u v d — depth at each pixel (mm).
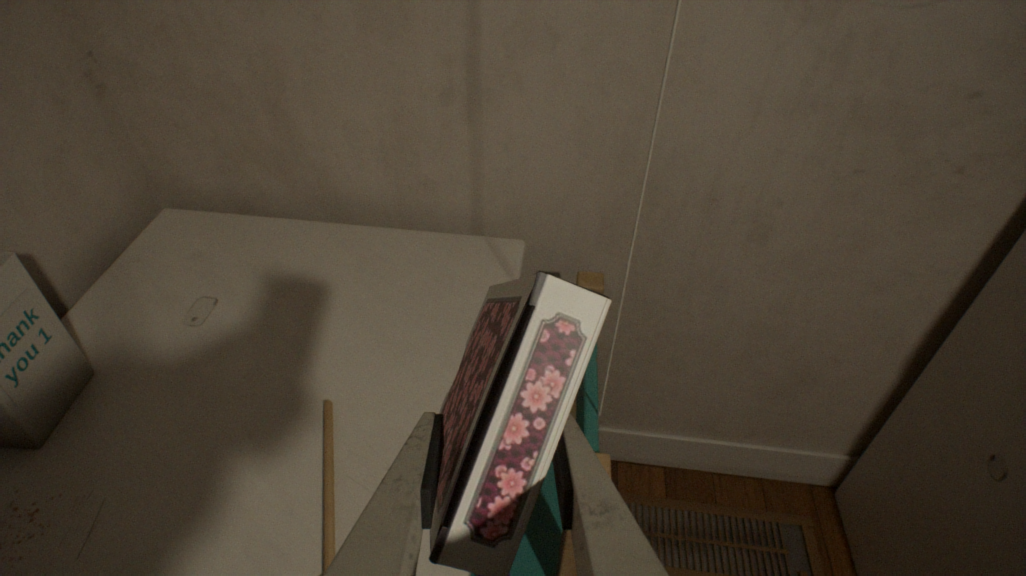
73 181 703
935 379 813
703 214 748
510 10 619
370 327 653
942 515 773
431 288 699
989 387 712
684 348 906
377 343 636
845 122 649
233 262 730
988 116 625
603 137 698
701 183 720
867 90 624
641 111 671
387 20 642
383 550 105
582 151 713
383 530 110
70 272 711
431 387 595
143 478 521
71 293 715
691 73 636
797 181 702
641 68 640
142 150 798
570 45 634
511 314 148
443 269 723
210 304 677
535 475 133
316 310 671
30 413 528
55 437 551
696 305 847
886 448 914
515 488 132
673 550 982
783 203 723
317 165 776
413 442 141
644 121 678
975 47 584
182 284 701
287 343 635
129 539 483
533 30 629
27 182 643
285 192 812
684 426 1028
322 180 791
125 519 495
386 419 567
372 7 635
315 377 603
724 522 1018
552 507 741
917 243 735
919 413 841
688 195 733
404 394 588
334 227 781
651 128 683
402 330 650
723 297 831
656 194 738
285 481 520
